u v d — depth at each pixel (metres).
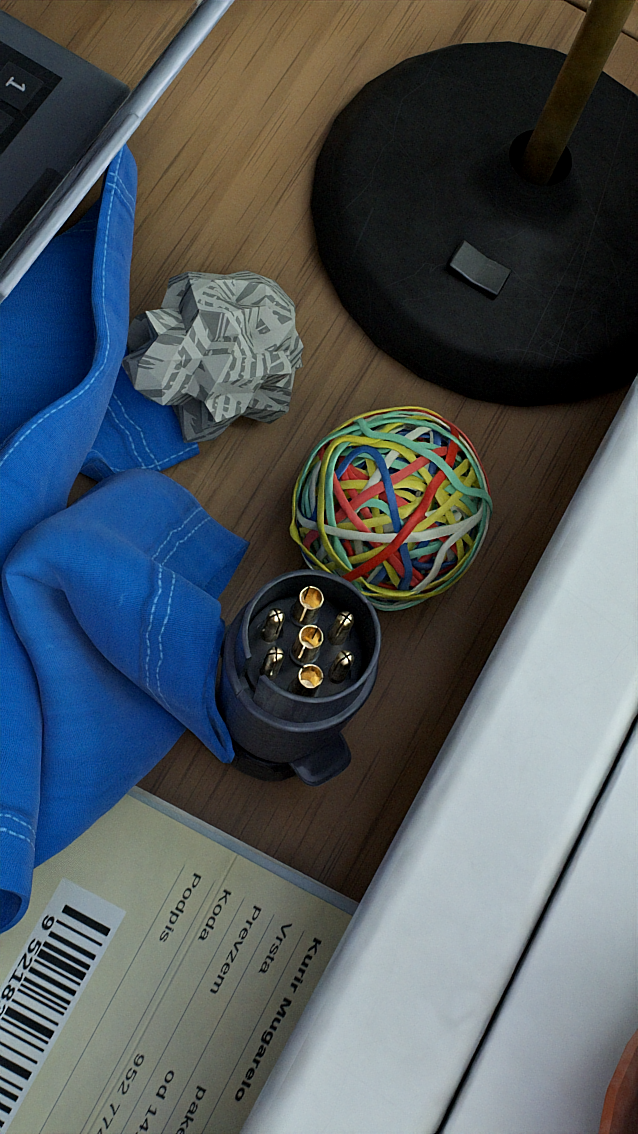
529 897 0.517
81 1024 0.601
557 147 0.688
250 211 0.734
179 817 0.631
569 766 0.532
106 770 0.609
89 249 0.698
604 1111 0.477
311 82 0.760
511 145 0.766
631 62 0.791
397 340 0.712
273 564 0.683
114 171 0.680
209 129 0.744
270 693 0.558
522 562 0.700
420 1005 0.501
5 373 0.669
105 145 0.467
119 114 0.477
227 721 0.614
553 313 0.712
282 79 0.759
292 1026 0.612
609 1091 0.479
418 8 0.782
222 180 0.737
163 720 0.635
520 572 0.698
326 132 0.753
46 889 0.614
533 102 0.743
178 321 0.665
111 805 0.616
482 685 0.542
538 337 0.709
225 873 0.626
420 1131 0.490
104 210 0.672
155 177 0.732
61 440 0.641
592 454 0.721
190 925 0.618
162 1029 0.605
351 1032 0.496
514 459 0.715
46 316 0.681
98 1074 0.596
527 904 0.517
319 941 0.623
